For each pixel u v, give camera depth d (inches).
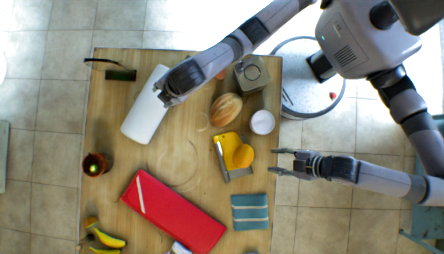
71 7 70.24
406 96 26.32
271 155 37.49
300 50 57.79
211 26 68.95
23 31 70.23
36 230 66.92
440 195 21.37
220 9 69.17
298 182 66.22
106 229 37.39
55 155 67.95
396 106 27.07
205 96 38.16
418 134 25.13
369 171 22.88
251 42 27.96
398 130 66.36
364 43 26.55
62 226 66.85
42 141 68.25
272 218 36.99
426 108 25.71
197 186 37.47
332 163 24.57
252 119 35.37
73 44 69.57
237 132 37.78
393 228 64.93
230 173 37.44
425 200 21.73
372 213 65.31
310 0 29.19
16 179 67.83
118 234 37.31
